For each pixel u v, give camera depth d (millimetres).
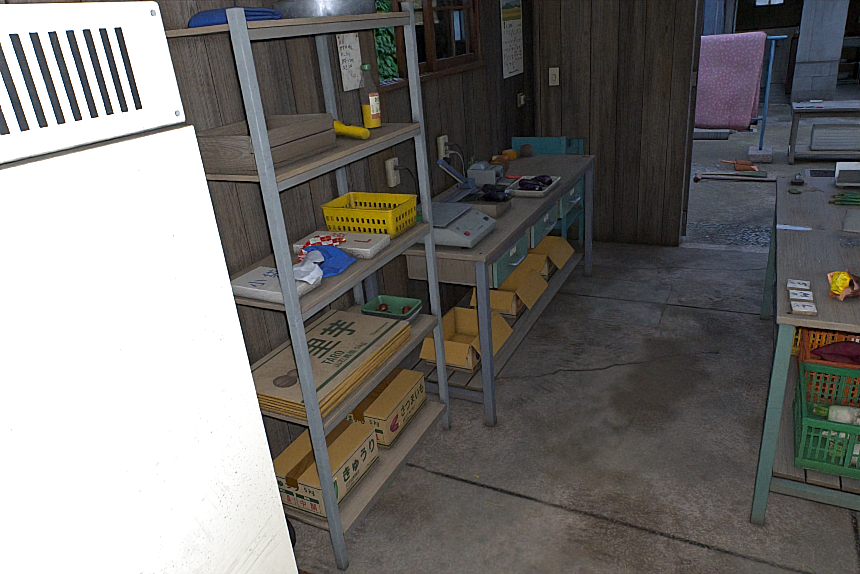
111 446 820
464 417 2771
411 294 3136
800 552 1949
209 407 968
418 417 2564
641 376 2945
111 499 829
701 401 2721
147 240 836
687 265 4114
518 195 3083
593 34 4151
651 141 4247
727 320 3373
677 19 3895
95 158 758
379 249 2062
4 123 671
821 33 8852
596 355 3159
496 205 2761
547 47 4314
